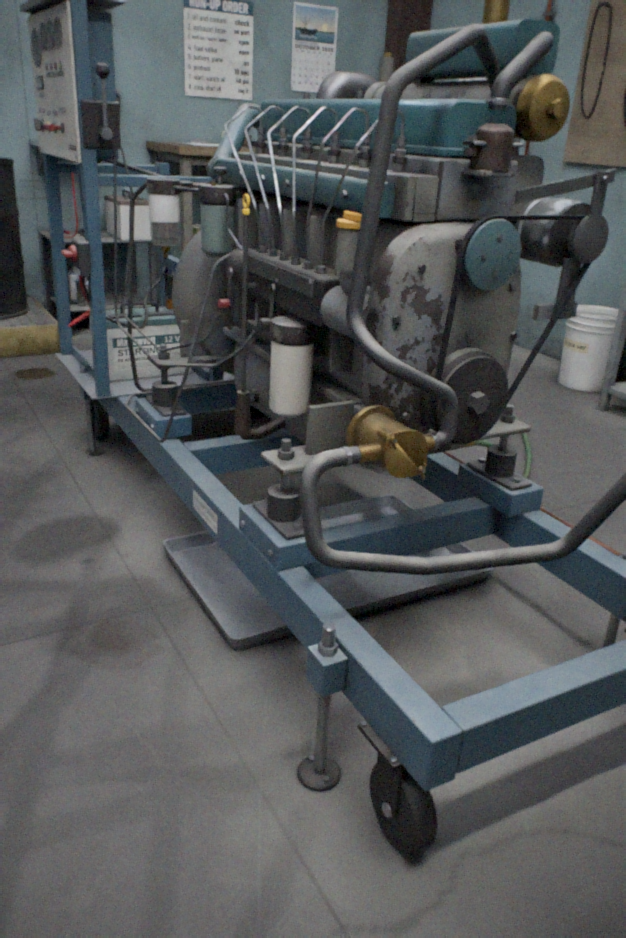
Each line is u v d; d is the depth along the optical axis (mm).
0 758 1476
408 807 1261
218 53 4465
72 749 1504
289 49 4657
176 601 1979
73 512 2392
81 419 3123
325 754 1447
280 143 1829
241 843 1329
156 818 1367
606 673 1328
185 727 1572
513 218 1390
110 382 2608
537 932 1212
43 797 1397
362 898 1247
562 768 1526
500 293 1493
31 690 1651
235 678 1717
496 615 1997
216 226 1916
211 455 2165
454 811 1415
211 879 1264
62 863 1278
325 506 2519
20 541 2216
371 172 1293
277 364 1676
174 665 1748
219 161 1990
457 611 2004
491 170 1368
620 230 3857
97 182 2224
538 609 2033
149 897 1231
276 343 1663
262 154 1932
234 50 4501
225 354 2248
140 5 4191
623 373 3967
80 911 1204
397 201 1410
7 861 1277
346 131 1654
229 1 4391
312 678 1375
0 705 1605
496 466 1879
